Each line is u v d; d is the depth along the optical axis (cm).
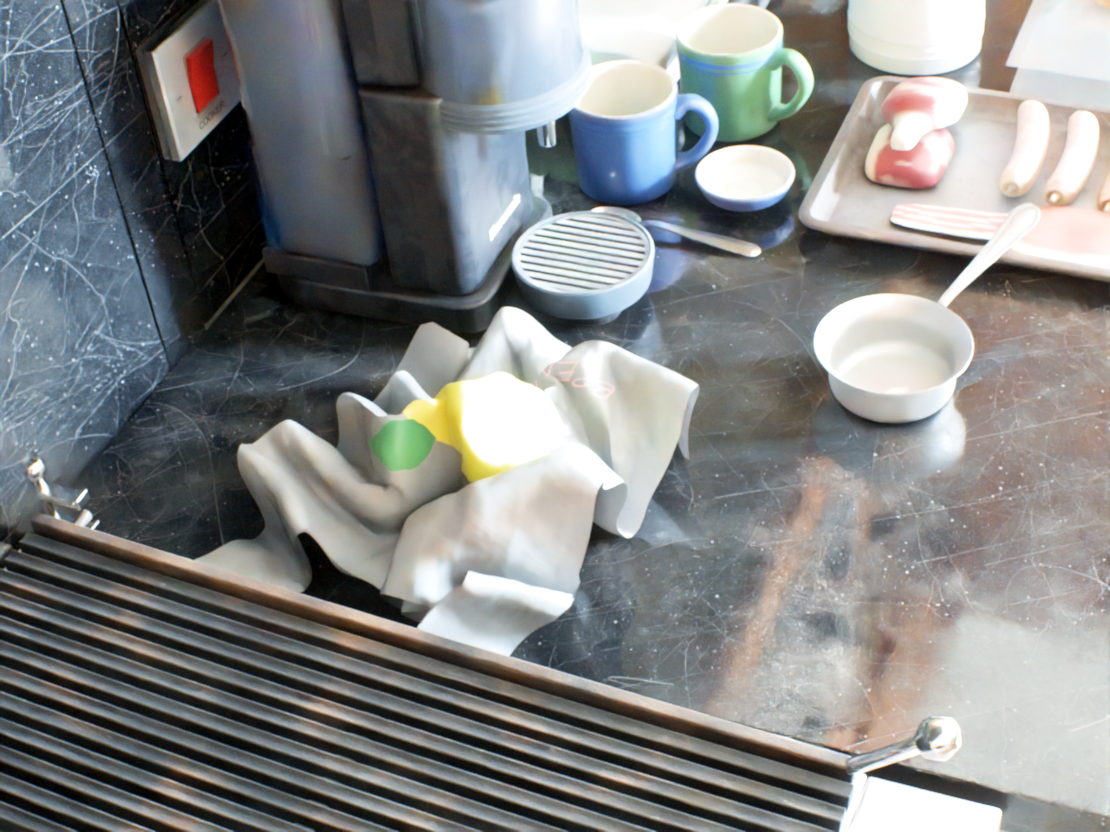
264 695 90.8
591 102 134.3
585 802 85.5
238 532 110.2
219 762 88.1
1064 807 89.3
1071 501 105.5
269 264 125.0
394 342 123.1
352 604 104.7
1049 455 108.7
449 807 85.2
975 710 94.4
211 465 115.2
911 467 109.1
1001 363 115.6
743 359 118.3
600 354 109.8
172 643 94.0
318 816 85.2
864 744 93.5
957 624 99.1
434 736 88.4
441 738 88.3
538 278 121.0
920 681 96.3
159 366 121.9
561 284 123.7
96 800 86.4
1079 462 108.0
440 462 105.9
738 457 111.2
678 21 142.1
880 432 111.7
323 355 122.8
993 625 98.8
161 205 118.2
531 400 104.2
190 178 120.8
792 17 152.5
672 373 107.7
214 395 120.6
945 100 132.4
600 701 89.5
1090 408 111.6
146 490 113.9
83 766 87.9
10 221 103.6
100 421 116.6
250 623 95.2
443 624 98.3
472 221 118.2
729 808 84.6
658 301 123.9
